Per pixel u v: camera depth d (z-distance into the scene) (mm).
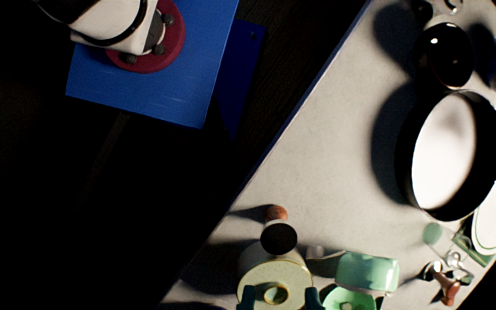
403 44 424
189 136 1195
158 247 1306
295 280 427
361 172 471
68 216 1268
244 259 464
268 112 1180
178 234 1292
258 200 478
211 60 528
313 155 463
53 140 1185
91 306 1395
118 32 327
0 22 1045
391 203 485
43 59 1102
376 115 450
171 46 477
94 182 1229
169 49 479
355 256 423
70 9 228
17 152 1193
